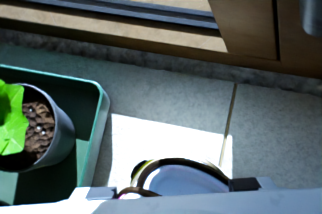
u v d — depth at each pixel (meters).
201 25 0.452
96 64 0.515
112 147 0.496
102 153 0.497
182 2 0.464
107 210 0.136
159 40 0.462
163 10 0.463
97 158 0.491
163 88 0.497
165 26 0.463
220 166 0.474
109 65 0.512
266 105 0.473
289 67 0.429
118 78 0.508
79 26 0.481
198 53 0.468
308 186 0.454
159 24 0.465
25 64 0.531
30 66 0.529
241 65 0.477
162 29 0.463
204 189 0.211
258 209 0.130
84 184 0.466
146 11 0.470
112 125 0.500
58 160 0.485
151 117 0.494
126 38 0.471
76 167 0.496
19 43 0.562
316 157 0.457
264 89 0.476
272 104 0.472
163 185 0.212
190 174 0.209
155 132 0.490
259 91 0.477
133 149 0.492
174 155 0.426
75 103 0.508
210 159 0.475
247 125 0.474
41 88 0.517
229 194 0.143
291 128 0.465
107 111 0.494
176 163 0.207
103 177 0.493
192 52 0.469
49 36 0.556
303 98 0.468
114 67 0.511
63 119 0.465
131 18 0.471
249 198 0.139
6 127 0.429
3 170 0.439
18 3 0.498
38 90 0.446
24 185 0.503
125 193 0.183
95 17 0.479
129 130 0.496
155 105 0.495
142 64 0.528
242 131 0.474
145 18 0.464
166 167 0.208
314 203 0.133
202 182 0.211
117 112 0.502
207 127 0.481
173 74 0.497
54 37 0.555
